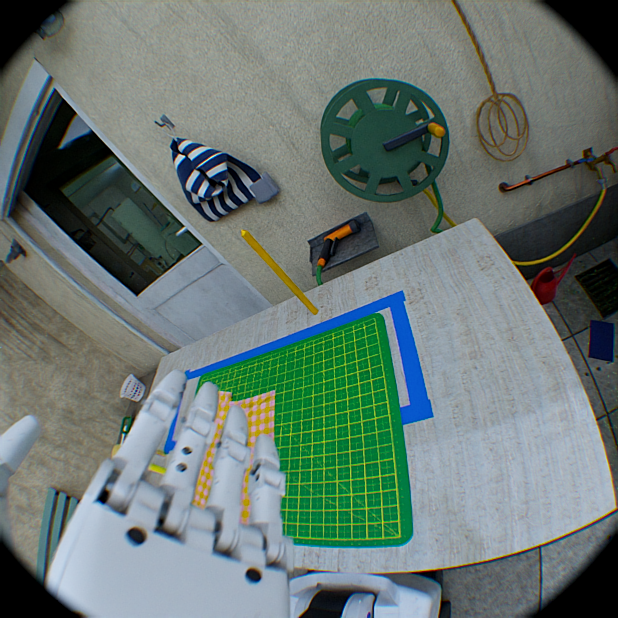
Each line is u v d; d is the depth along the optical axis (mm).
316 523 364
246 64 598
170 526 64
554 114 556
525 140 667
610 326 710
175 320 1781
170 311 1713
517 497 233
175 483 79
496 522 228
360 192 713
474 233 552
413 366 461
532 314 371
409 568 247
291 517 392
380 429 420
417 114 642
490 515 240
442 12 417
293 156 826
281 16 485
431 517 286
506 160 713
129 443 80
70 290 1326
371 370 504
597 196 724
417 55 544
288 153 818
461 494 284
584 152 609
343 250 964
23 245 1051
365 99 527
